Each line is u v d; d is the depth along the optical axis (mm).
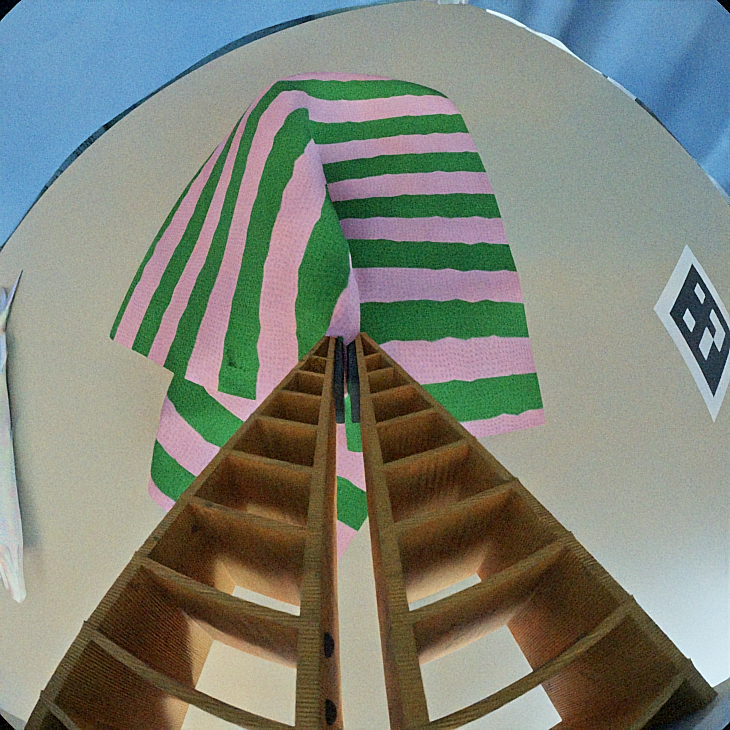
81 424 126
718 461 118
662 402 127
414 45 184
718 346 132
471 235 141
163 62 162
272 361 110
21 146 114
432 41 187
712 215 156
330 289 91
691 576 104
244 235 111
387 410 60
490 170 151
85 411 128
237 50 190
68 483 120
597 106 174
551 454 123
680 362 131
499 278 134
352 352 83
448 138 154
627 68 165
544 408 127
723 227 155
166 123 167
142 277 140
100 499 119
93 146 171
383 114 154
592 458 123
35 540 111
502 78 174
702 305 137
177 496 111
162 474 110
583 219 146
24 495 116
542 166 154
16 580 79
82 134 167
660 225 149
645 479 119
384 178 148
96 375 131
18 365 133
